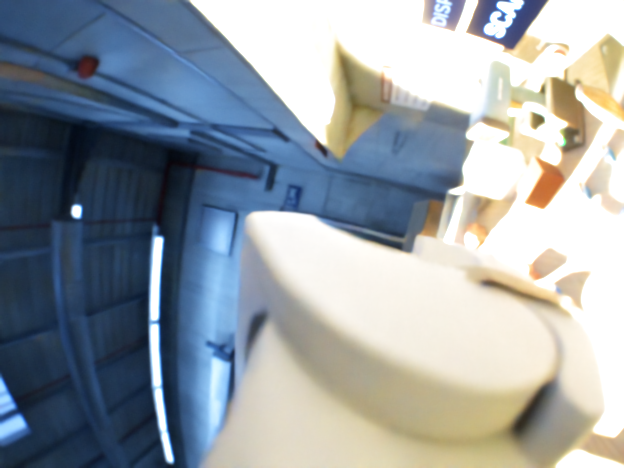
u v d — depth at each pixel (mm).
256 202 4312
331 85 597
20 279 2097
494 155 430
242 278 68
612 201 176
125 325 4397
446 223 842
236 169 4398
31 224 2264
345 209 3979
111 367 3886
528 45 190
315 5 364
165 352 5187
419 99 741
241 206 4411
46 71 718
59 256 1996
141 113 1553
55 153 2432
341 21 453
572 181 268
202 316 4788
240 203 4418
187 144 3133
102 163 3248
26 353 2032
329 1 393
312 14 366
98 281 3681
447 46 435
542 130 295
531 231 374
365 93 811
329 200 4032
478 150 455
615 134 162
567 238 267
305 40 305
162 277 5002
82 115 1953
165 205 4860
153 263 3523
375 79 692
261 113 1394
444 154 1356
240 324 70
